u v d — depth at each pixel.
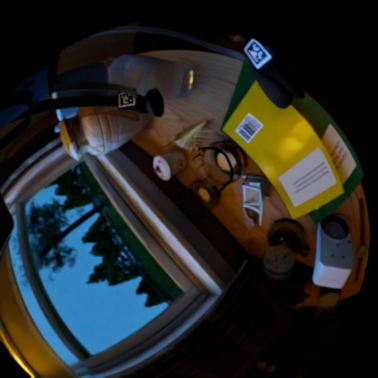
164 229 0.326
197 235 0.338
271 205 0.206
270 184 0.185
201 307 0.306
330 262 0.053
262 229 0.255
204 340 0.180
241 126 0.123
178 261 0.370
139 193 0.338
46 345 0.126
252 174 0.207
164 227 0.318
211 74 0.108
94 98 0.065
